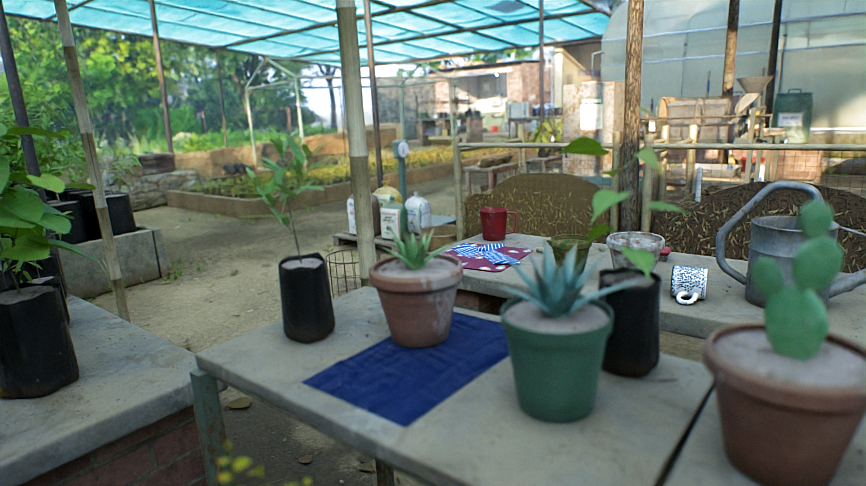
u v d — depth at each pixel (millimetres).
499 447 682
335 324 1103
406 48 12557
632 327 805
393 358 938
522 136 4445
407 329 951
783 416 538
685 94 8247
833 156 7279
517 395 766
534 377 710
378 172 5384
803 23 7153
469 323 1069
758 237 1350
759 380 537
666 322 1393
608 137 4997
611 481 610
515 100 17981
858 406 511
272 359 961
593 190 3276
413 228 4738
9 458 948
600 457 651
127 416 1097
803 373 552
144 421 1123
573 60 15895
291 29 10746
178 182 7798
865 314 1295
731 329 660
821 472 559
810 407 515
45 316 1143
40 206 1075
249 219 6270
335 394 825
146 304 3621
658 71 8414
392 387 836
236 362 956
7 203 1081
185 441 1287
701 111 4869
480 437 704
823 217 539
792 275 563
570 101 5145
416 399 803
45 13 9491
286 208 6638
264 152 12086
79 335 1487
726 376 569
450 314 977
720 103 4759
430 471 659
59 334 1173
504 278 1710
